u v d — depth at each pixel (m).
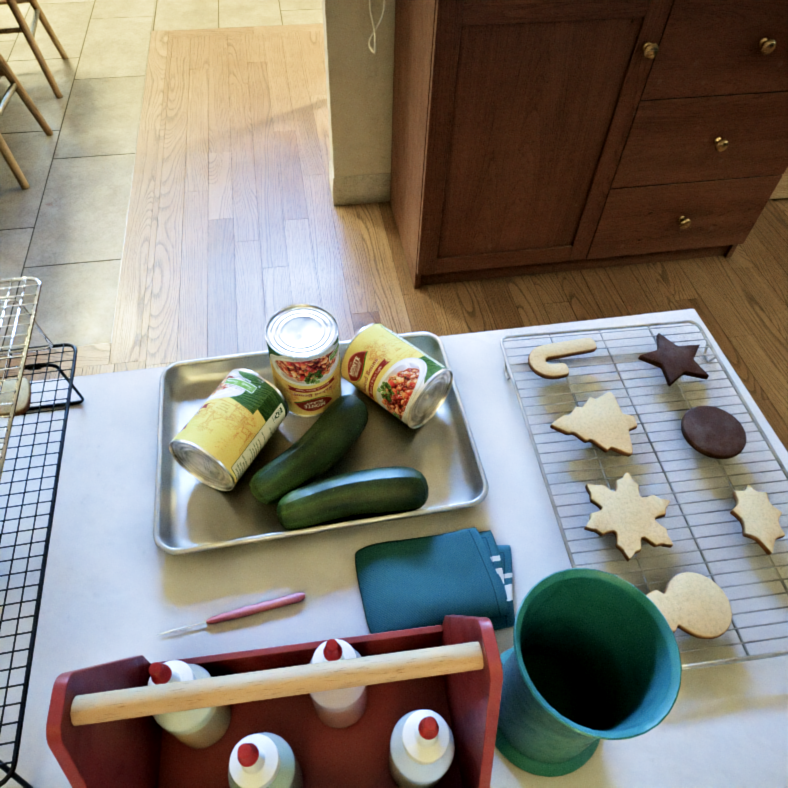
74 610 0.579
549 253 1.911
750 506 0.633
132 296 1.906
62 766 0.351
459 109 1.508
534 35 1.402
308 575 0.605
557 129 1.595
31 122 2.479
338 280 1.973
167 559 0.611
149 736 0.483
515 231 1.832
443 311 1.902
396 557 0.605
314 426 0.657
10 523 0.630
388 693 0.538
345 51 1.814
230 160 2.356
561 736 0.437
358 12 1.740
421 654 0.376
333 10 1.725
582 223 1.841
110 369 1.732
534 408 0.735
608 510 0.626
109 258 2.007
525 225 1.821
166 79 2.714
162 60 2.817
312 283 1.962
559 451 0.676
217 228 2.112
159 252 2.031
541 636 0.511
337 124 1.982
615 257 2.017
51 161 2.325
